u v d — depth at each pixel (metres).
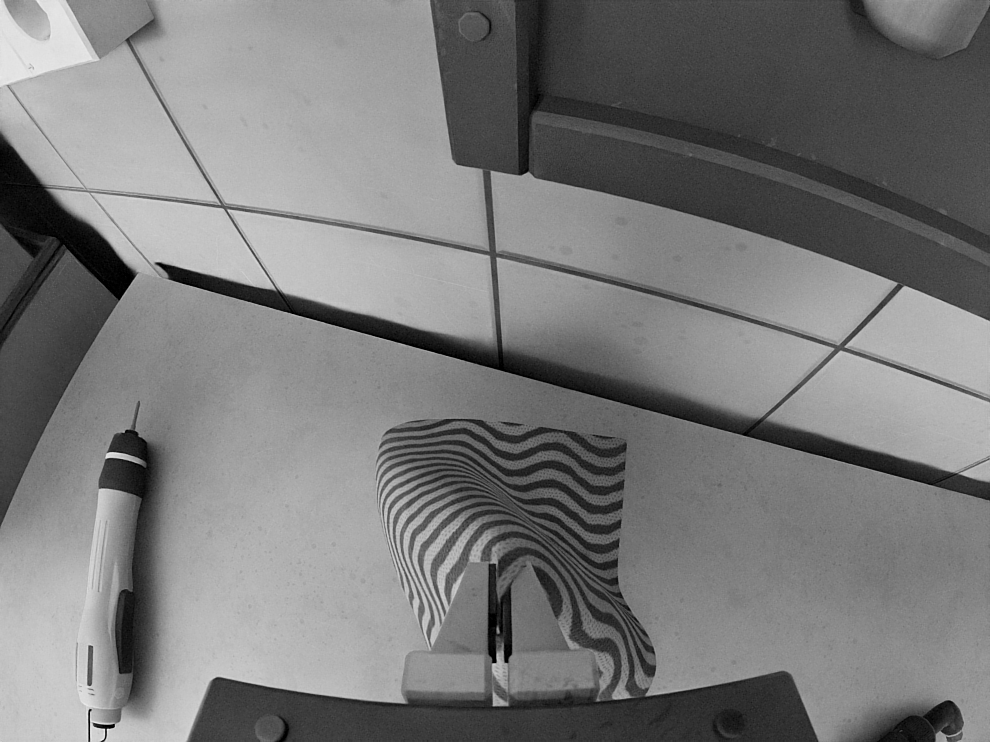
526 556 0.127
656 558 0.269
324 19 0.155
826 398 0.264
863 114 0.107
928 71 0.086
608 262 0.234
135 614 0.257
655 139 0.135
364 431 0.318
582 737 0.067
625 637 0.171
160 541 0.283
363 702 0.074
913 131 0.103
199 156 0.253
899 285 0.170
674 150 0.135
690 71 0.122
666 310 0.251
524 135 0.151
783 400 0.284
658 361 0.297
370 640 0.254
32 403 0.362
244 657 0.247
